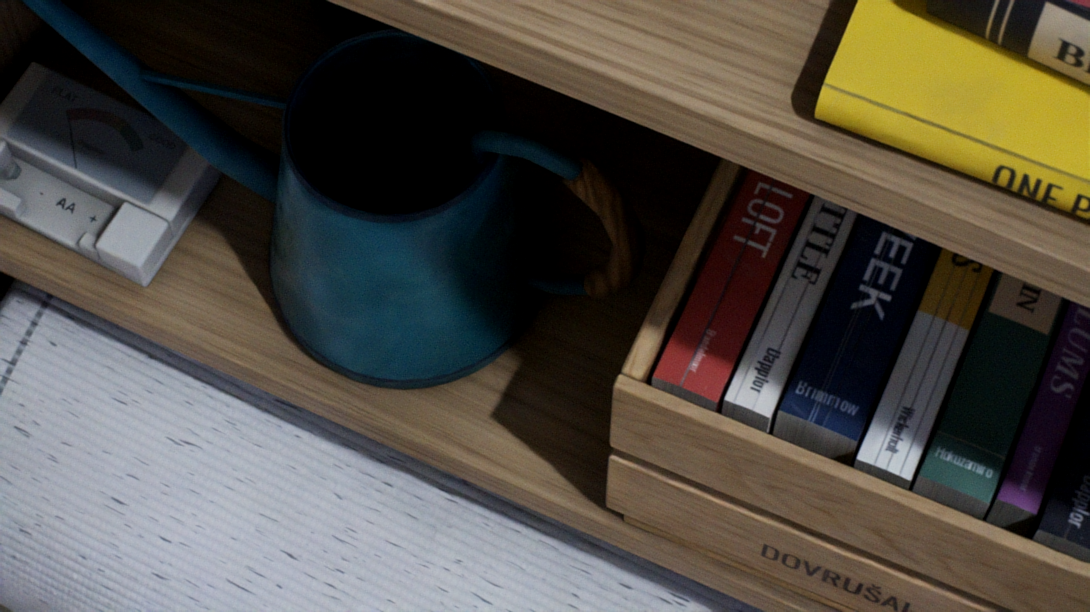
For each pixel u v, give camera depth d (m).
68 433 0.948
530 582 0.910
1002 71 0.556
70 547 0.948
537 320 0.898
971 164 0.551
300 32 0.961
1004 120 0.550
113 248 0.892
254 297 0.904
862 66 0.557
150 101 0.856
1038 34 0.540
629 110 0.585
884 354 0.762
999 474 0.741
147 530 0.939
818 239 0.784
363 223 0.796
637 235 0.810
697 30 0.581
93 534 0.944
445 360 0.867
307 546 0.931
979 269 0.778
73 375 0.952
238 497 0.937
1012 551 0.729
